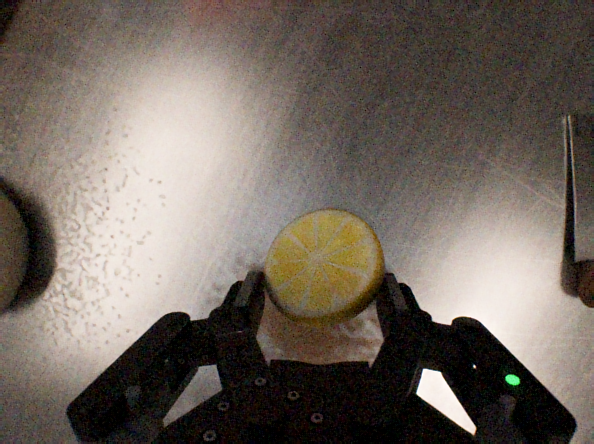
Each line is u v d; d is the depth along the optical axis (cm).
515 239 18.3
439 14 18.2
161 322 12.6
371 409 7.8
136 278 20.3
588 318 18.0
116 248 20.4
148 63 19.8
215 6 19.3
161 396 10.9
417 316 12.6
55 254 20.8
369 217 19.0
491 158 18.3
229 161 19.6
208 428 8.2
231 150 19.5
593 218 17.2
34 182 20.8
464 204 18.5
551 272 18.2
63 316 20.9
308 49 19.0
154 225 20.1
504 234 18.4
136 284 20.3
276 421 7.5
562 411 7.9
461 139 18.4
